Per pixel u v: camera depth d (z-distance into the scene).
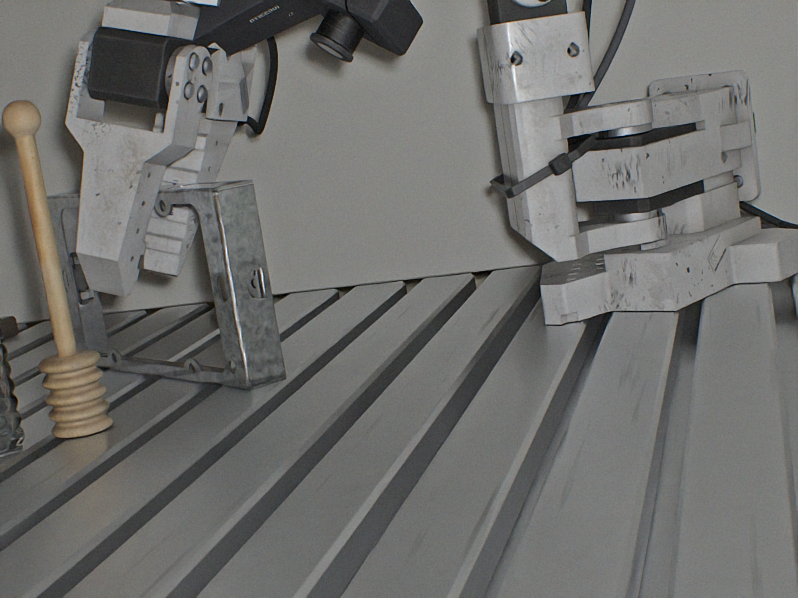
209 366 0.544
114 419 0.484
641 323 0.508
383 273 0.689
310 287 0.698
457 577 0.292
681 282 0.521
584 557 0.292
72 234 0.591
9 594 0.323
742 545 0.285
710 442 0.356
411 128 0.671
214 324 0.644
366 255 0.689
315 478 0.378
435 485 0.356
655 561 0.316
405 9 0.488
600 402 0.410
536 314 0.554
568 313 0.524
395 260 0.686
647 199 0.522
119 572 0.327
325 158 0.683
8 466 0.446
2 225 0.729
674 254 0.517
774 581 0.265
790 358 0.474
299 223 0.693
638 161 0.514
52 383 0.463
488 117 0.662
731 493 0.316
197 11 0.505
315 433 0.426
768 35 0.627
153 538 0.348
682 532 0.297
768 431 0.358
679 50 0.637
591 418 0.395
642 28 0.638
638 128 0.524
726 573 0.272
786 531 0.289
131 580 0.320
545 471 0.394
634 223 0.528
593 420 0.393
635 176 0.516
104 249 0.494
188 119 0.492
